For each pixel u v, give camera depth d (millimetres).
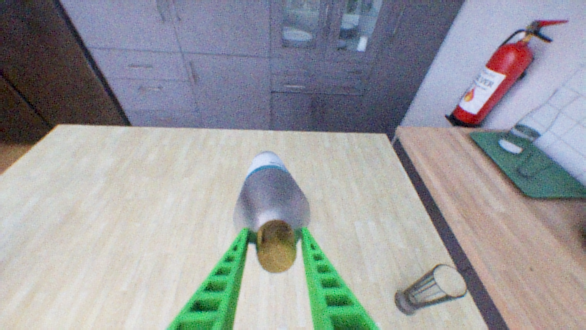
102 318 439
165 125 1885
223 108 1794
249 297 483
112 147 765
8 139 1842
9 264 493
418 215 664
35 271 487
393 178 762
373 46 1503
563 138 866
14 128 1767
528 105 994
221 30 1383
